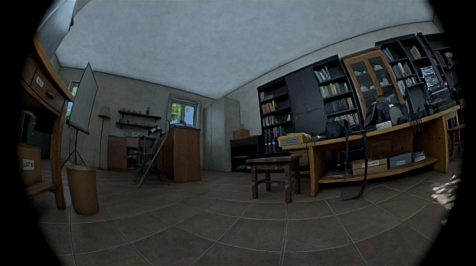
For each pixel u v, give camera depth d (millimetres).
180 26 1653
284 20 1661
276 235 471
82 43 840
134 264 163
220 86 3951
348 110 1620
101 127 1970
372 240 177
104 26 914
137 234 353
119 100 2417
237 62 2868
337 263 176
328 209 602
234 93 4261
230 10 1493
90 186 360
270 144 2705
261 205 906
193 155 2047
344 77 1715
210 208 872
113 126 2237
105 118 2059
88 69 947
